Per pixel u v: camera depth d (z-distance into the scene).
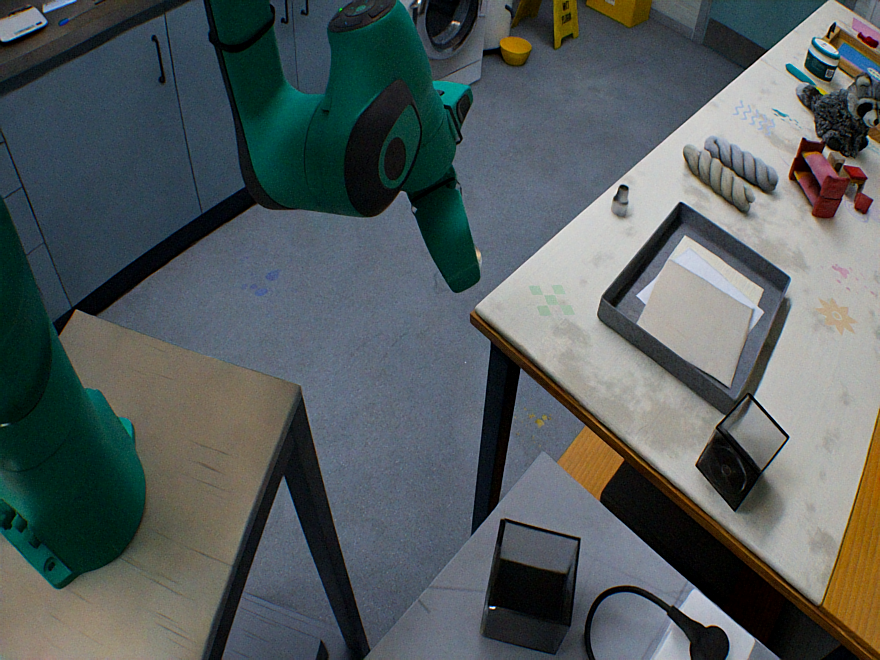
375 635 1.333
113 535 0.466
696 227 1.028
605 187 2.597
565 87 3.133
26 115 1.222
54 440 0.381
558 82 3.159
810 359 0.879
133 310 1.809
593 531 0.617
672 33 3.919
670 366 0.814
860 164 1.341
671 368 0.814
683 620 0.504
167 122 1.674
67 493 0.409
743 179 1.176
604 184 2.610
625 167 2.723
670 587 0.586
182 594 0.470
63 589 0.436
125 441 0.518
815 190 1.141
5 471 0.364
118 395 0.584
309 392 1.737
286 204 0.529
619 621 0.557
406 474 1.622
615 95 3.163
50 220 1.421
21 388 0.334
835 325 0.939
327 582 0.926
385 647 0.511
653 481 0.739
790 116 1.422
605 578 0.585
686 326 0.872
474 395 1.822
